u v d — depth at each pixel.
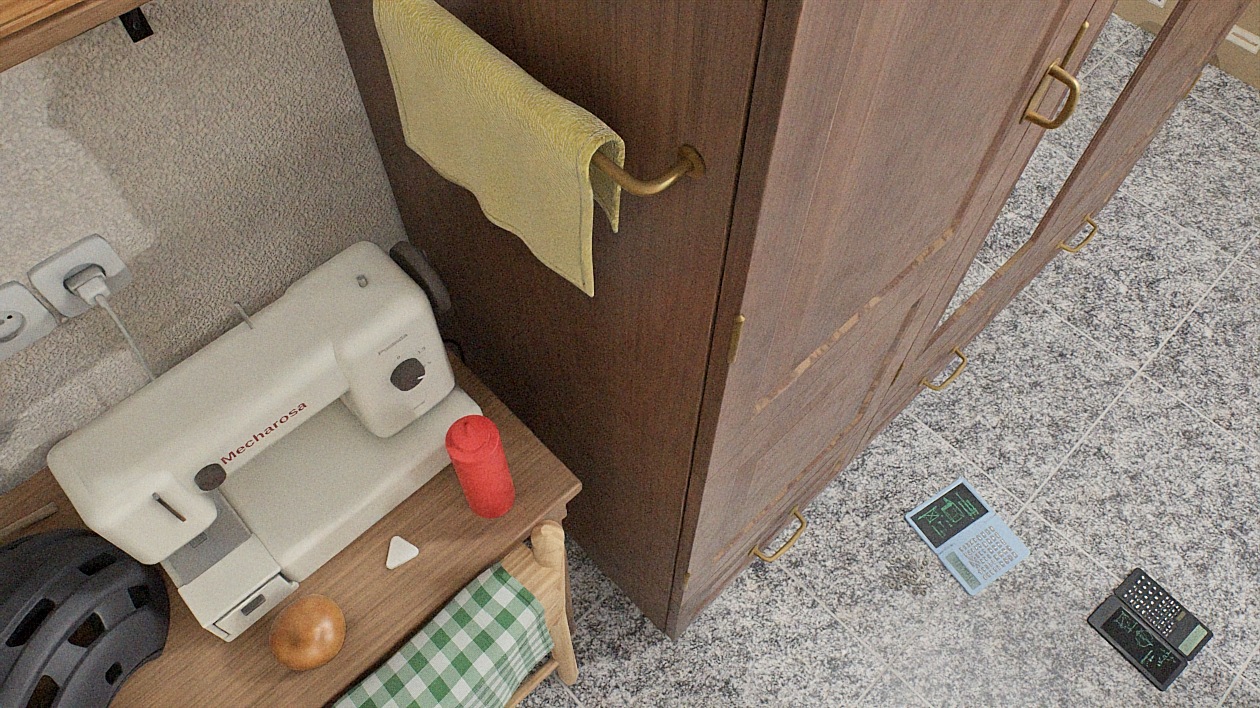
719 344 0.727
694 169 0.584
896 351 1.293
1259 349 2.005
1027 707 1.599
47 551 0.876
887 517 1.790
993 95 0.791
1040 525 1.782
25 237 0.862
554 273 0.902
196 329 1.098
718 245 0.628
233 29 0.878
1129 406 1.926
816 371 0.992
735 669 1.633
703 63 0.516
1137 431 1.894
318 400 0.844
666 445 0.965
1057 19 0.796
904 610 1.691
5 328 0.908
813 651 1.650
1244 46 2.416
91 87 0.815
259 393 0.793
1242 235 2.181
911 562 1.737
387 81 0.926
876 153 0.662
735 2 0.466
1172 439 1.885
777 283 0.688
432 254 1.201
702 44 0.507
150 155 0.901
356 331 0.826
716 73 0.513
